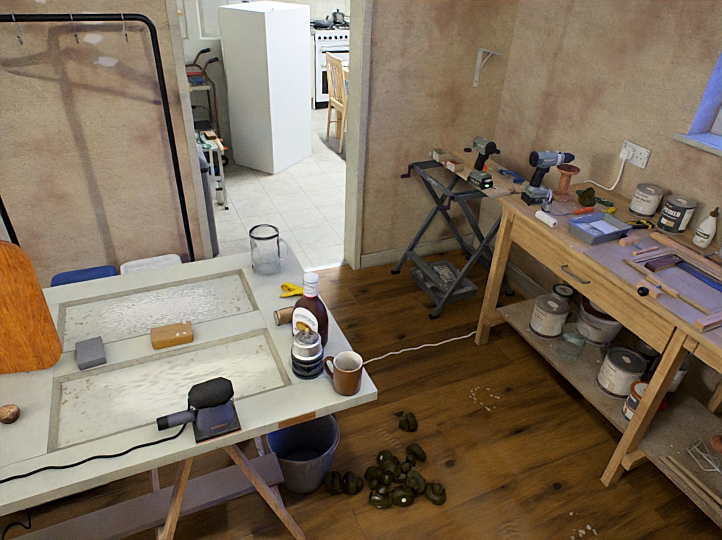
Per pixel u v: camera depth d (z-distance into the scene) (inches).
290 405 52.18
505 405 95.12
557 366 90.78
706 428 80.47
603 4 91.88
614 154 95.87
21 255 47.35
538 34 107.35
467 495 79.40
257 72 162.35
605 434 90.50
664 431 79.60
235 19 156.92
